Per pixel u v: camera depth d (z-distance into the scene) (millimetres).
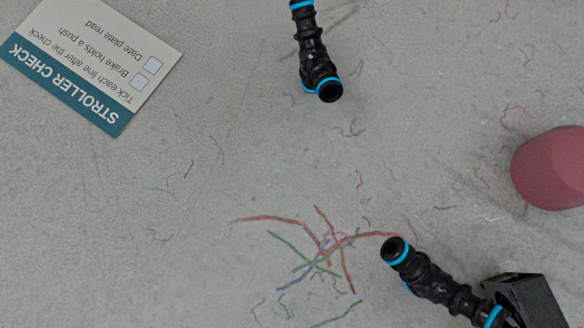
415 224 297
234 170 308
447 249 292
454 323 281
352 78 324
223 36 334
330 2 339
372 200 301
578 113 313
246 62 328
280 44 332
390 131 313
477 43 328
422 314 283
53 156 314
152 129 317
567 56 324
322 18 336
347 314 283
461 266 289
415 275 234
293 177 306
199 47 332
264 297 287
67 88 325
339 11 337
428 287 238
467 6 336
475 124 313
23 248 298
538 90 318
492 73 322
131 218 302
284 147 312
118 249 297
